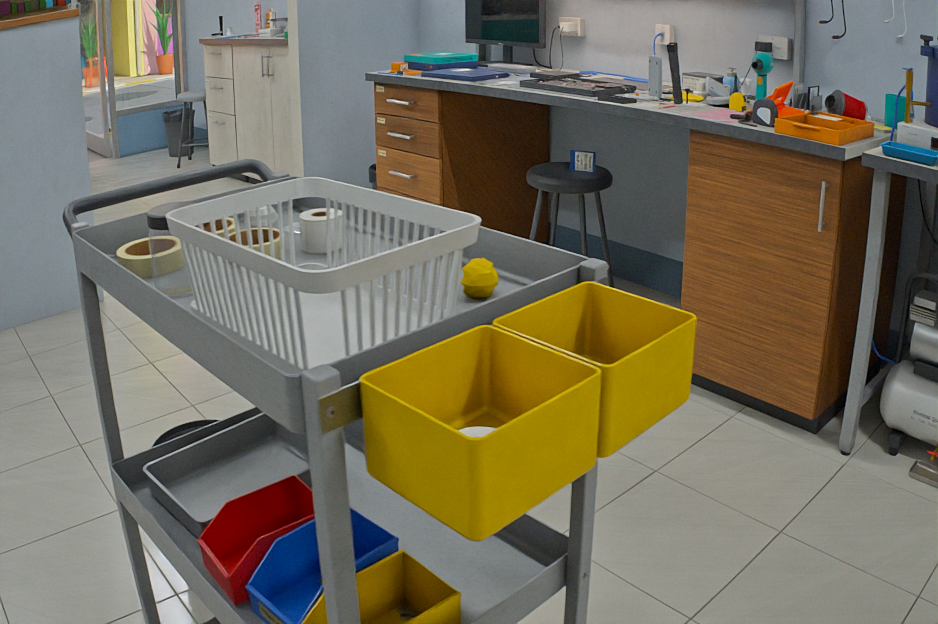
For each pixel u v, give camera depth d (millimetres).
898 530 1799
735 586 1688
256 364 688
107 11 6126
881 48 2395
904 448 2147
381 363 710
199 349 777
